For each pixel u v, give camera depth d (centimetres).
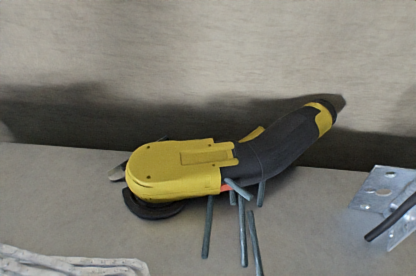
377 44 32.3
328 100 38.1
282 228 29.9
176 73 36.4
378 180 27.5
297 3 29.5
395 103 37.9
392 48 32.5
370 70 34.6
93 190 31.7
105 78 37.8
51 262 23.5
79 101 41.0
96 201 30.8
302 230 29.9
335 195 32.8
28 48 35.5
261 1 29.6
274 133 31.9
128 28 32.6
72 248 27.7
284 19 30.7
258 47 33.2
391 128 41.0
